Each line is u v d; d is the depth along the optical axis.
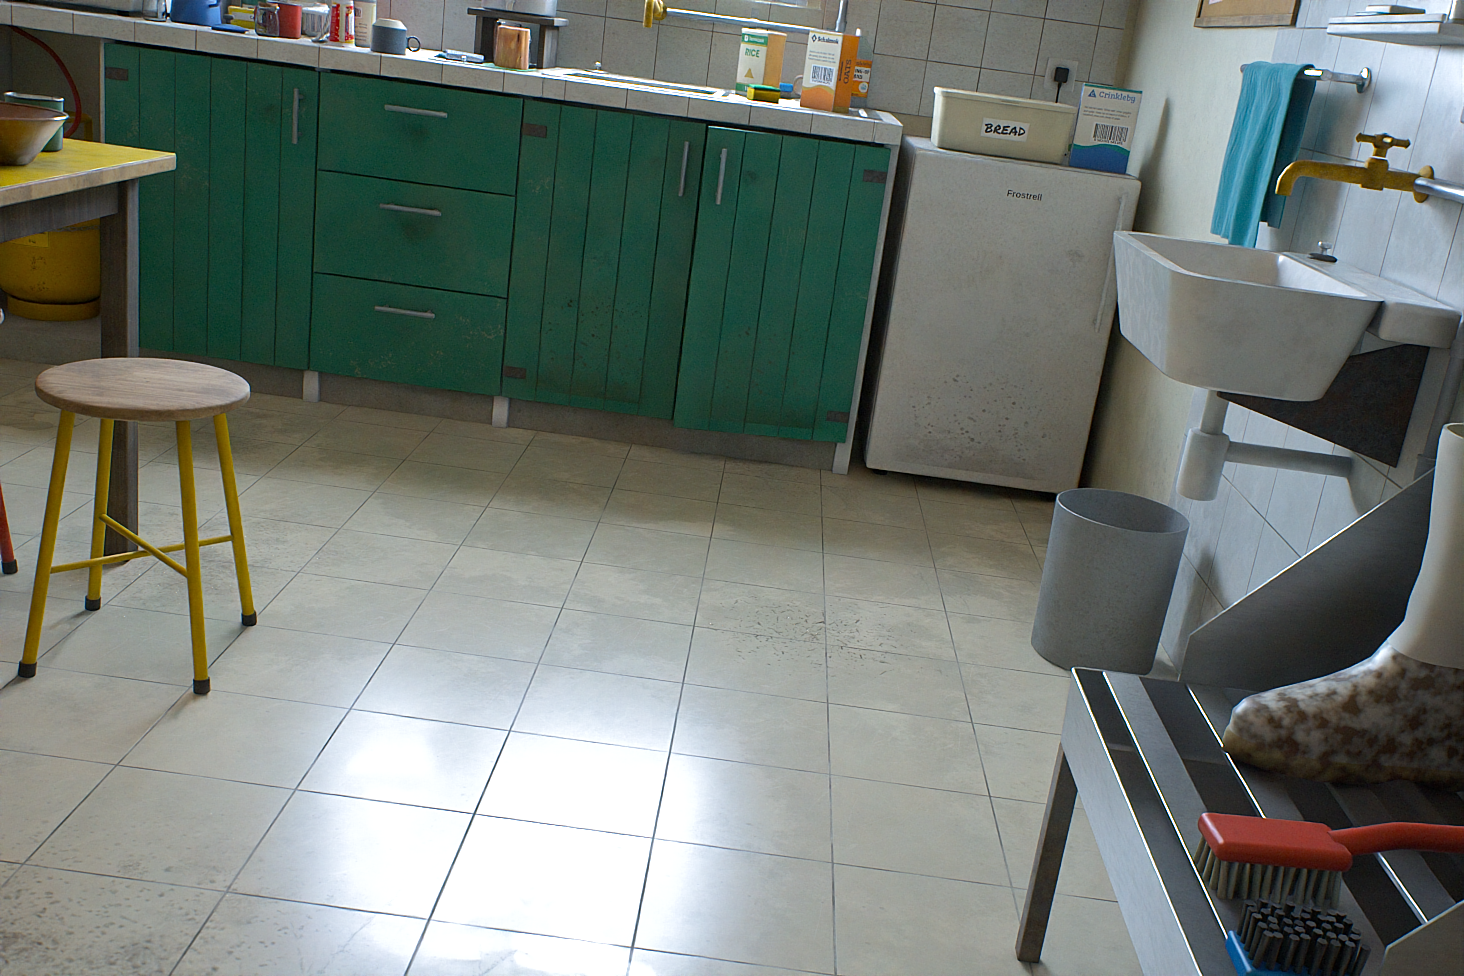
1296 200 2.498
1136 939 1.352
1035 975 1.807
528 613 2.665
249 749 2.080
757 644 2.665
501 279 3.635
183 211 3.618
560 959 1.716
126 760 2.010
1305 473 2.291
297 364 3.725
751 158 3.466
